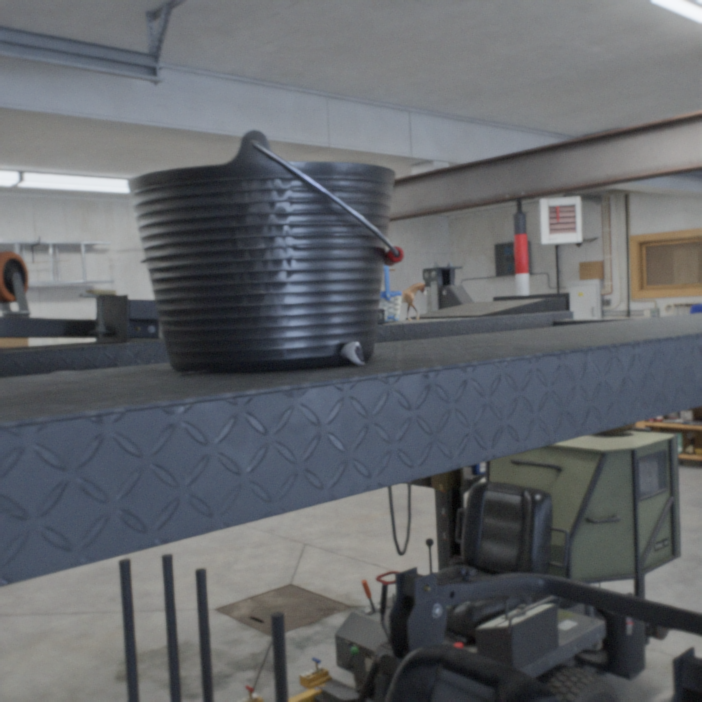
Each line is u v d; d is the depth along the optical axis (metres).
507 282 10.420
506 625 2.788
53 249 7.480
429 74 4.209
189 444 0.652
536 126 5.621
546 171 4.513
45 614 5.082
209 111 3.962
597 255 9.411
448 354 1.030
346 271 0.894
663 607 1.883
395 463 0.808
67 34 3.352
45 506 0.575
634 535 3.407
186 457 0.650
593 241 9.437
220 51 3.669
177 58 3.737
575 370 1.019
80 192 7.474
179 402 0.646
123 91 3.663
